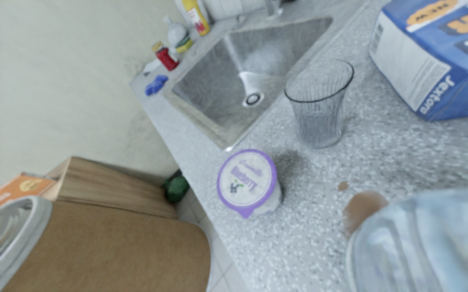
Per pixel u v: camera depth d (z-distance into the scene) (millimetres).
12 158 965
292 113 258
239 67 737
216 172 266
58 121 975
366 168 171
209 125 349
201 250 1000
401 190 151
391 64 199
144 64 1064
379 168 166
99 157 1164
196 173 288
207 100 730
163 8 1008
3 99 863
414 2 189
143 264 675
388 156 169
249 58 655
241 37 604
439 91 150
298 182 193
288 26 438
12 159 966
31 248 479
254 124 282
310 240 159
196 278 901
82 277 528
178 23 963
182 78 631
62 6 829
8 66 830
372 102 207
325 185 178
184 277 832
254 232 186
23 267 463
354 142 190
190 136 366
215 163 279
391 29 194
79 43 890
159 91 664
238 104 634
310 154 206
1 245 495
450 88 143
